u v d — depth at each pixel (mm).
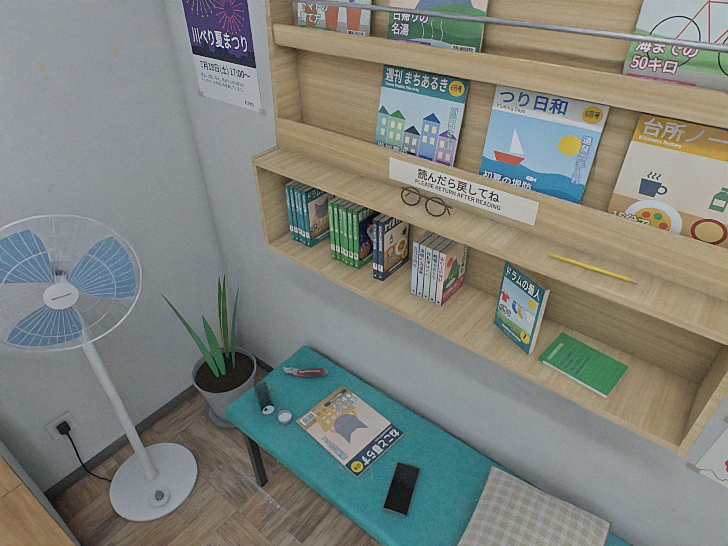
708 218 774
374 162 1096
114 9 1377
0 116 1258
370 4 987
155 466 1889
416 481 1408
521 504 1249
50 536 1291
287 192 1313
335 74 1168
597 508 1328
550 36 825
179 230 1834
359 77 1126
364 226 1229
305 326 1877
